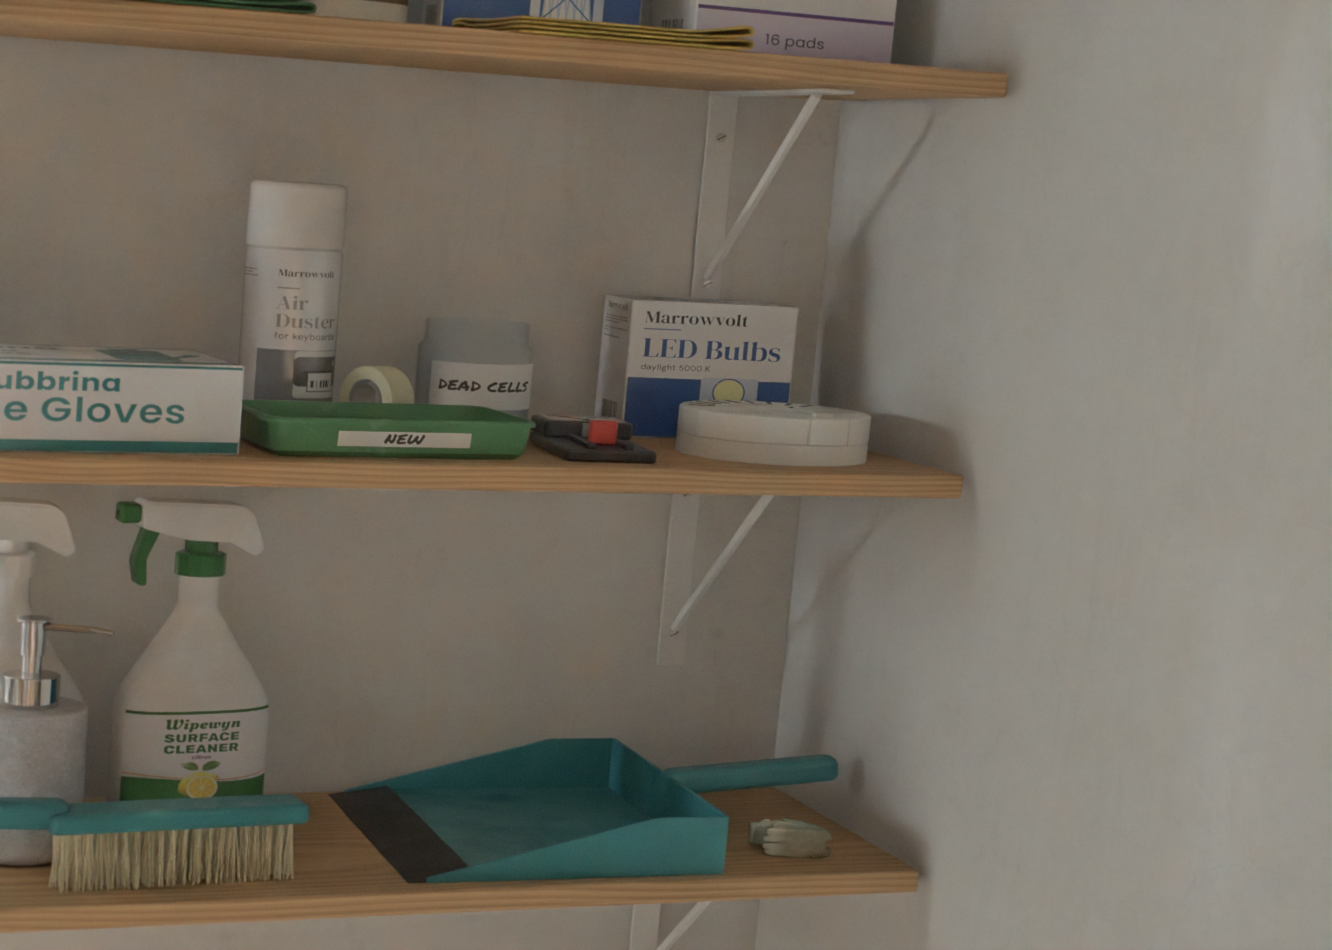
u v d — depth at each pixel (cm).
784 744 202.7
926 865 180.5
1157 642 154.4
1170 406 153.8
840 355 195.4
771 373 189.6
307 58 178.9
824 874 176.8
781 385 190.0
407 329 187.5
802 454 174.4
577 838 171.3
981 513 174.6
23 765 164.3
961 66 178.9
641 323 185.6
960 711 176.6
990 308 174.3
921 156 184.1
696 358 187.4
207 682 177.0
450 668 193.4
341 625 189.7
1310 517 140.9
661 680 199.7
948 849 177.6
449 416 175.3
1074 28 165.2
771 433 173.9
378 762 192.7
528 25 158.2
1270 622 144.0
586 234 191.1
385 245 185.8
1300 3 143.0
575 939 201.1
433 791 191.8
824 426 174.6
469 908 167.8
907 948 182.8
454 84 185.5
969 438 176.5
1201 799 149.7
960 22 179.3
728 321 187.7
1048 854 165.4
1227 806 147.3
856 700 191.3
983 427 174.7
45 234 177.2
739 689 202.2
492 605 193.7
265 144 181.4
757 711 203.2
